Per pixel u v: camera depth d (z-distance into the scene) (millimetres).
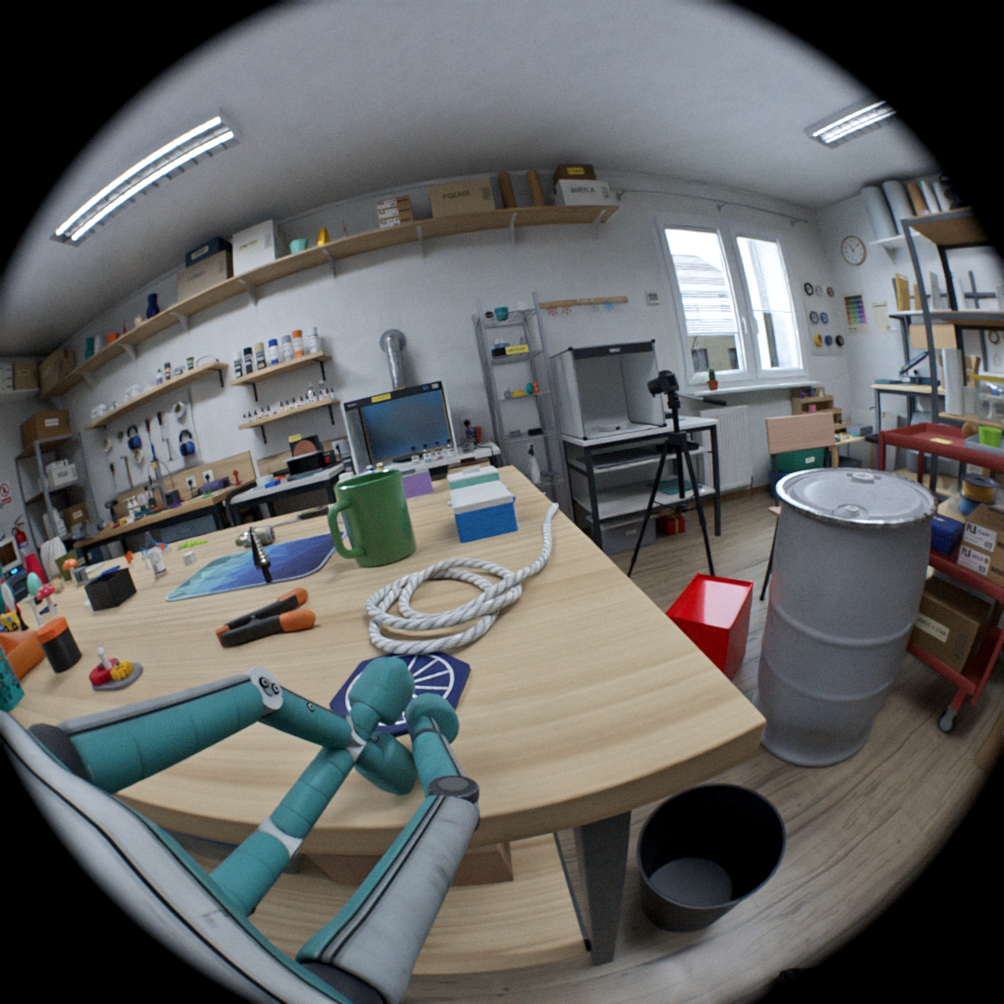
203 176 1185
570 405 2266
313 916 445
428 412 2386
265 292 2165
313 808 100
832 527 656
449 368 2484
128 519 1878
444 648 254
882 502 639
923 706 691
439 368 2476
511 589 316
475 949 401
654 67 1003
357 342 2360
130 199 945
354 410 2217
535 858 600
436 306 2371
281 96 885
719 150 1755
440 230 2146
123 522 1919
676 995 293
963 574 558
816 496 769
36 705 167
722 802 582
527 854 612
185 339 2133
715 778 860
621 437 2127
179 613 384
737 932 398
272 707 94
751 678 1192
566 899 493
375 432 2372
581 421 2122
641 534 1827
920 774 497
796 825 605
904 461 2409
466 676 230
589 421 2618
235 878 56
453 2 581
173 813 122
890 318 2127
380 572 425
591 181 2010
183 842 548
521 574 327
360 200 2092
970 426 603
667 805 587
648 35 763
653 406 2268
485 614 288
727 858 575
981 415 714
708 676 188
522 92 1275
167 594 457
